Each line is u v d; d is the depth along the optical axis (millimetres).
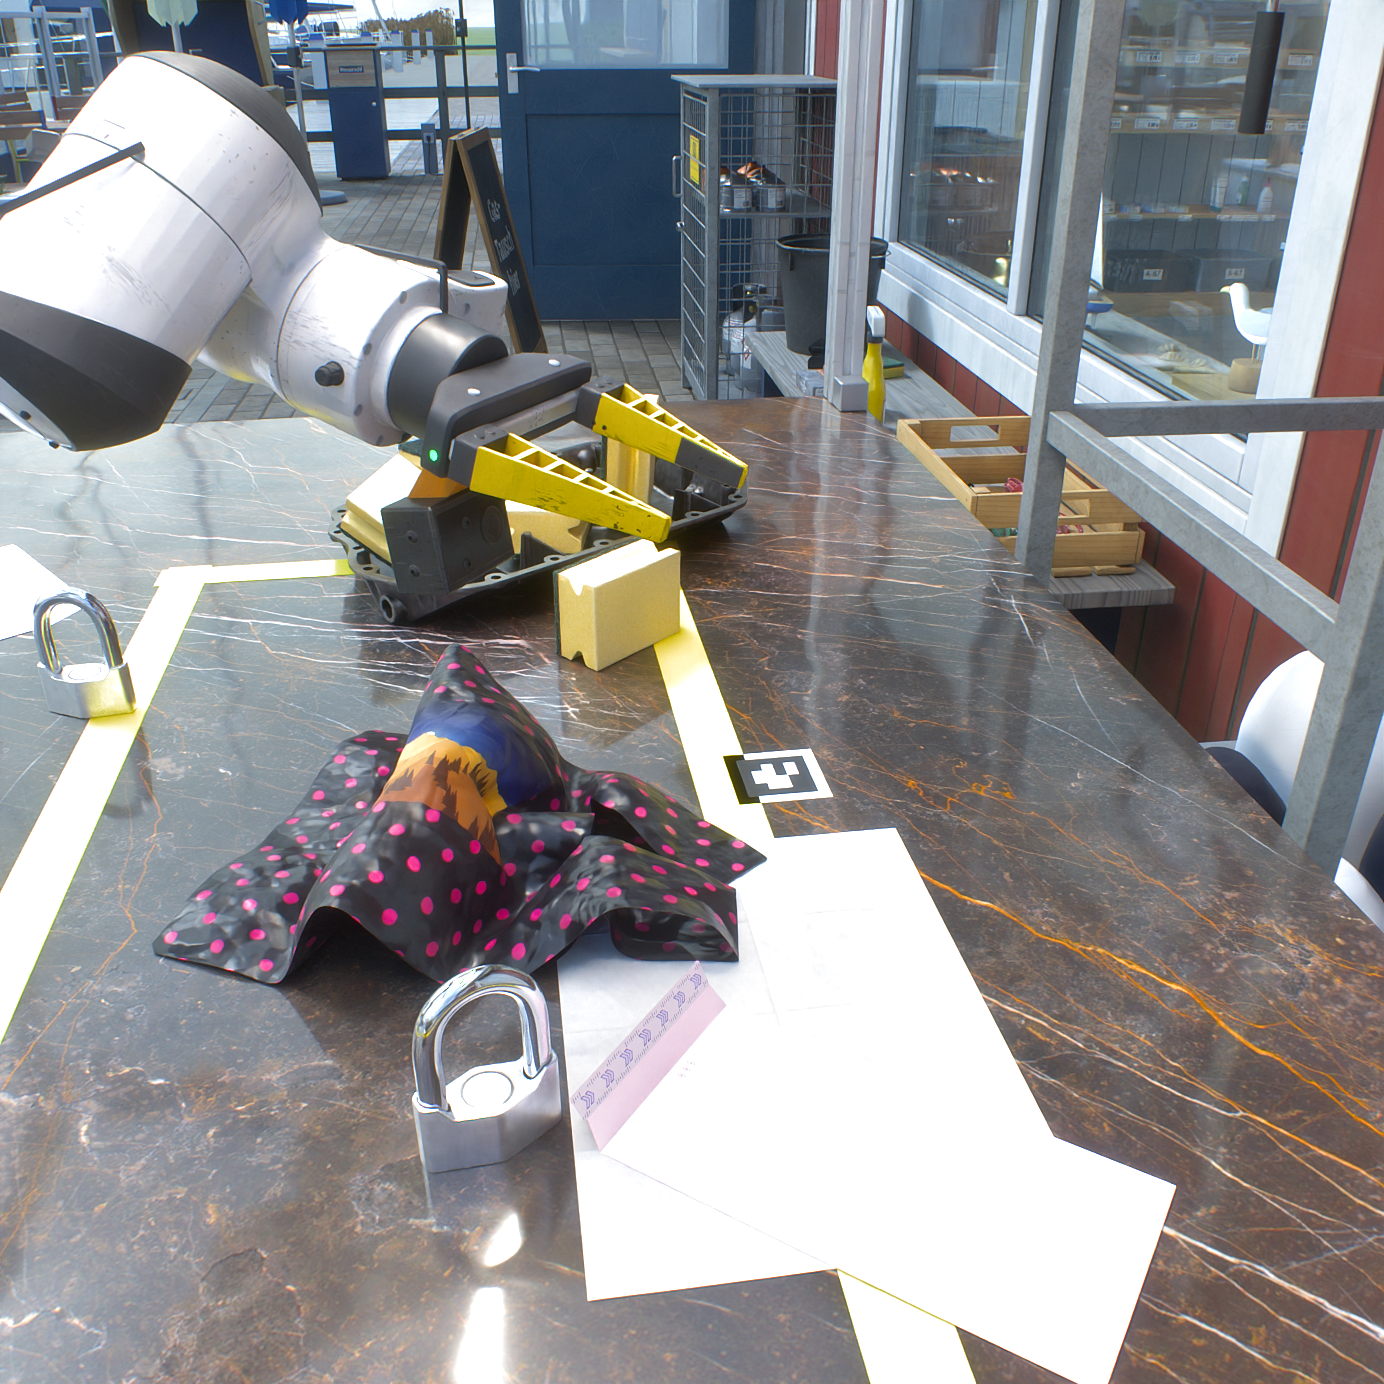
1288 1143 552
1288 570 863
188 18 6847
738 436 1492
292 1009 630
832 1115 562
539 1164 545
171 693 926
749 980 650
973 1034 614
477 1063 598
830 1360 463
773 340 3344
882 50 3361
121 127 522
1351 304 1506
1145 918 694
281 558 1157
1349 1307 479
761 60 5147
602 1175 539
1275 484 1683
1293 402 1248
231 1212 521
